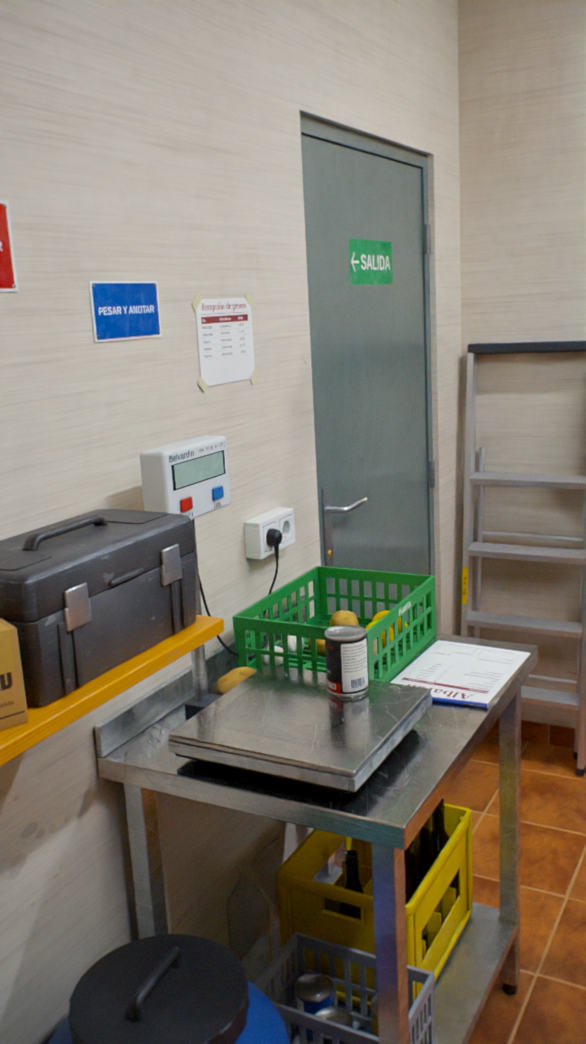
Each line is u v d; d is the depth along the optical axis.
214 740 1.542
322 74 2.236
